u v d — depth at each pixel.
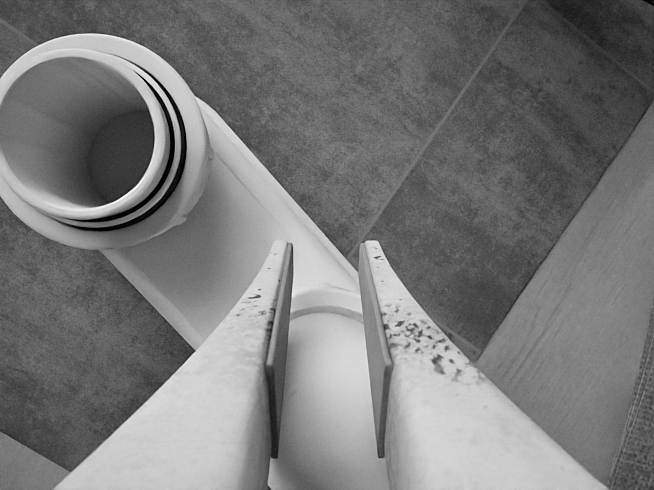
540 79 0.188
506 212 0.190
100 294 0.175
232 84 0.176
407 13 0.181
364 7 0.180
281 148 0.179
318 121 0.180
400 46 0.182
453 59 0.184
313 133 0.180
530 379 0.195
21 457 0.177
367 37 0.180
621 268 0.197
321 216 0.182
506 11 0.185
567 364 0.197
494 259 0.190
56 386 0.176
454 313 0.190
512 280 0.191
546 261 0.193
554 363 0.196
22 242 0.172
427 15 0.182
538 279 0.193
